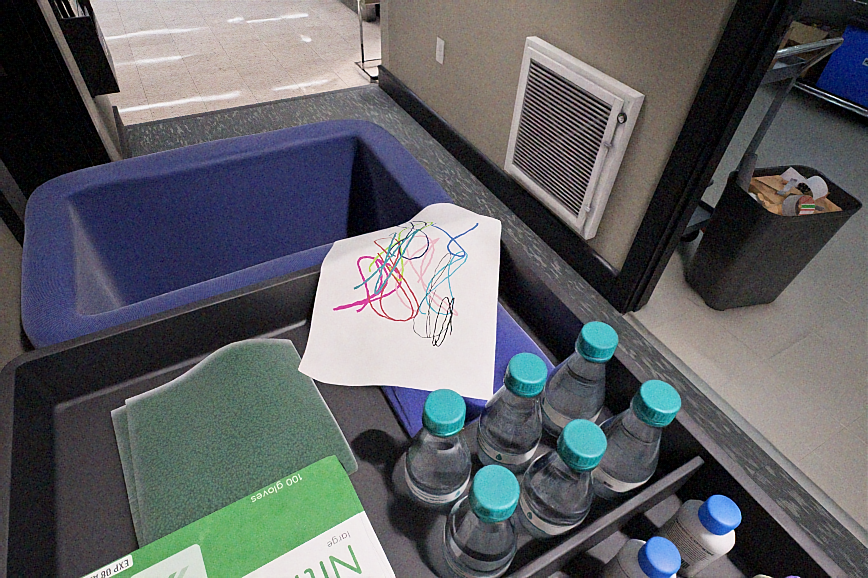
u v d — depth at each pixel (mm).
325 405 498
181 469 434
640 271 1810
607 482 427
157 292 850
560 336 552
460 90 2526
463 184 2574
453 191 2524
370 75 3391
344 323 561
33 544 369
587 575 405
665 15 1437
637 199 1738
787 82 1755
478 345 540
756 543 398
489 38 2187
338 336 557
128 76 3300
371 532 358
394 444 478
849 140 3146
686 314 1986
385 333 553
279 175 807
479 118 2453
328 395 513
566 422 463
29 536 367
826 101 3567
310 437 465
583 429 350
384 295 574
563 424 467
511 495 314
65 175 683
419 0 2605
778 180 1831
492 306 576
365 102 3196
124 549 402
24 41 1416
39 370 455
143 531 399
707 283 1993
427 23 2606
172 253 812
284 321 567
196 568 334
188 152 737
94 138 1678
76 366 471
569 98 1800
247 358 497
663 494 420
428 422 356
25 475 392
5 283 599
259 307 535
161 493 419
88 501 427
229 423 457
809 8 3596
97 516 419
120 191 708
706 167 1512
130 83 3227
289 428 464
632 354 1827
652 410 366
